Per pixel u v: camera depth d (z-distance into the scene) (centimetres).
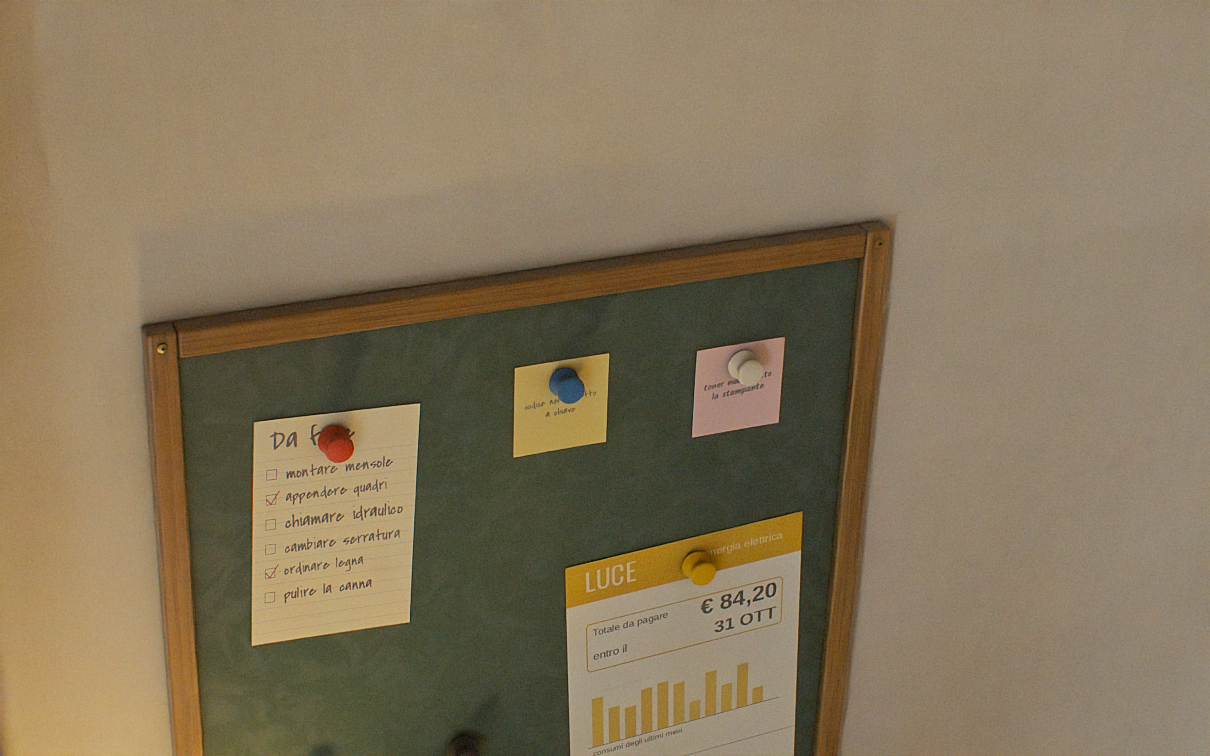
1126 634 207.6
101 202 148.6
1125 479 198.3
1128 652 208.8
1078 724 210.6
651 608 181.6
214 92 148.3
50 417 154.3
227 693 169.1
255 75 148.9
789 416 178.4
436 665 175.7
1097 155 180.3
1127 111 179.5
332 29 149.5
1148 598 206.5
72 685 164.8
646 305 168.2
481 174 159.0
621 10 157.4
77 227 148.7
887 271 177.2
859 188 172.5
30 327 150.7
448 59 153.9
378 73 152.3
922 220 176.3
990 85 172.9
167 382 154.4
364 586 169.5
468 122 156.7
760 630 187.4
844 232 171.9
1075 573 201.1
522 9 154.4
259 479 161.6
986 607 198.6
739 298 171.2
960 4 168.4
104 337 153.2
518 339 165.1
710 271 168.1
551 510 173.3
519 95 157.3
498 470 169.7
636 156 163.3
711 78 162.8
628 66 159.7
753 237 170.7
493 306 162.0
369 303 158.0
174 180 150.0
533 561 174.9
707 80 162.8
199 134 149.2
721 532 180.9
